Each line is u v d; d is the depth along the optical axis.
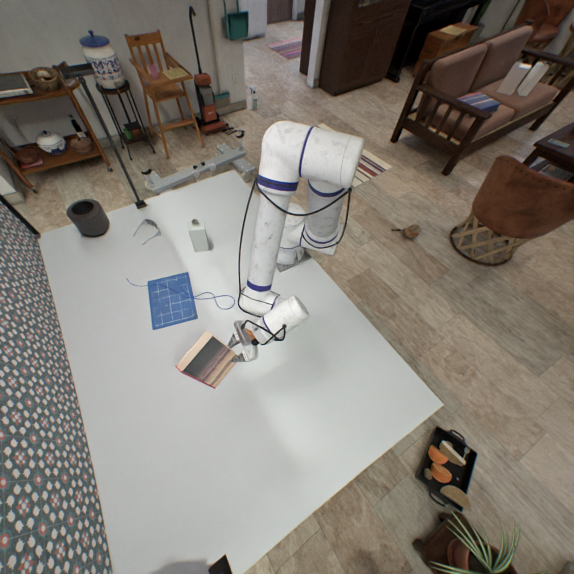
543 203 1.926
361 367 1.259
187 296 1.442
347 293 2.354
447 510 1.590
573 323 2.238
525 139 3.642
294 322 0.959
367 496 1.610
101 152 2.976
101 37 2.599
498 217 2.174
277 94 4.276
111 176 3.140
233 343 1.057
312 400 1.179
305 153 0.759
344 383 1.220
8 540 0.640
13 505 0.684
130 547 0.929
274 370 1.246
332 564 1.461
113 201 2.920
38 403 0.924
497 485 1.660
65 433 0.981
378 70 4.309
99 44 2.553
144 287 1.471
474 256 2.531
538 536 1.555
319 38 3.933
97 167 3.221
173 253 1.599
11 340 0.953
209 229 1.705
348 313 1.408
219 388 1.200
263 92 4.302
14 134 2.955
